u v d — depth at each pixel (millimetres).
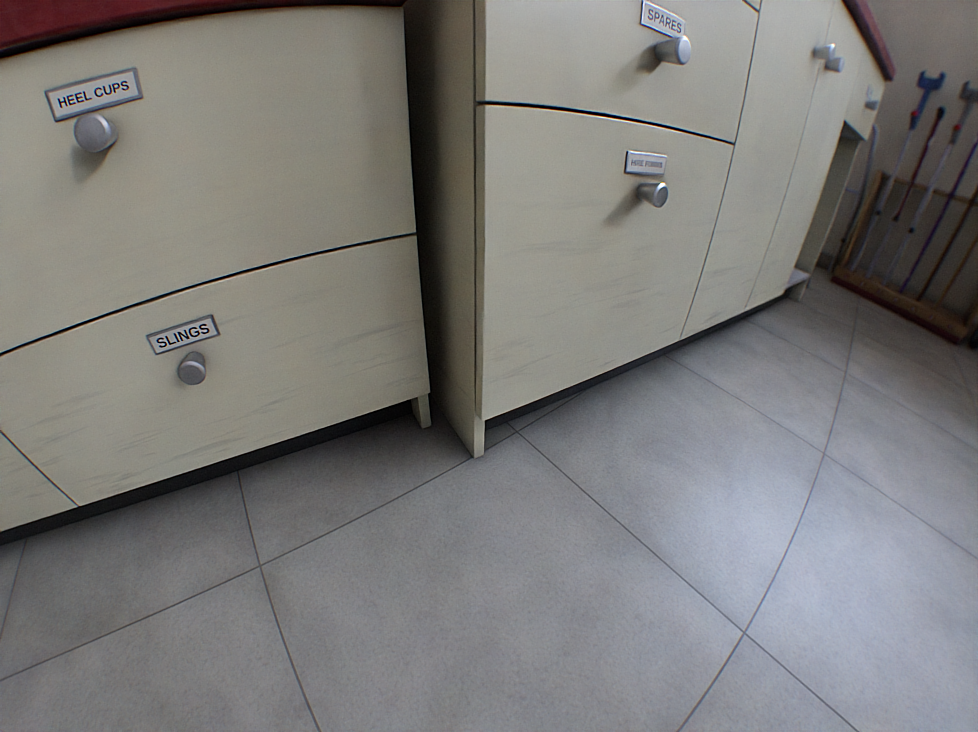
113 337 283
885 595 297
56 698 214
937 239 936
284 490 501
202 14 184
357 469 540
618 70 281
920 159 849
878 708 203
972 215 782
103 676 249
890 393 640
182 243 279
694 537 425
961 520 345
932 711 179
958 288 905
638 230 422
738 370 732
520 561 420
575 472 531
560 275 403
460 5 226
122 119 196
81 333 262
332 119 286
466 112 280
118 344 289
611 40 259
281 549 423
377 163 331
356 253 377
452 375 532
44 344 243
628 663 308
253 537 433
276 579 388
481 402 463
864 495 429
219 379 372
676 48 258
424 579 402
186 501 468
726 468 514
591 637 337
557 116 287
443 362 553
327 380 449
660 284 511
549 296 413
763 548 394
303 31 227
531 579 400
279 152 281
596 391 684
